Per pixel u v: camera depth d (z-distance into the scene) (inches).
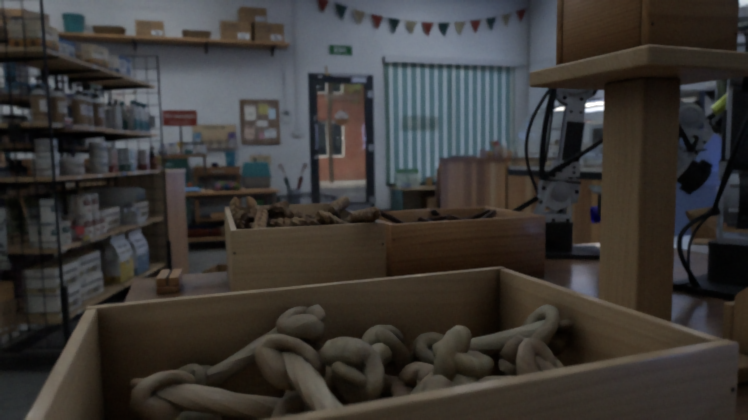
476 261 38.15
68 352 12.45
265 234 28.70
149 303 16.60
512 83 358.17
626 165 22.19
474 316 20.50
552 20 335.81
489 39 351.25
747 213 35.24
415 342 17.93
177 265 158.59
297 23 313.58
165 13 292.08
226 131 306.54
